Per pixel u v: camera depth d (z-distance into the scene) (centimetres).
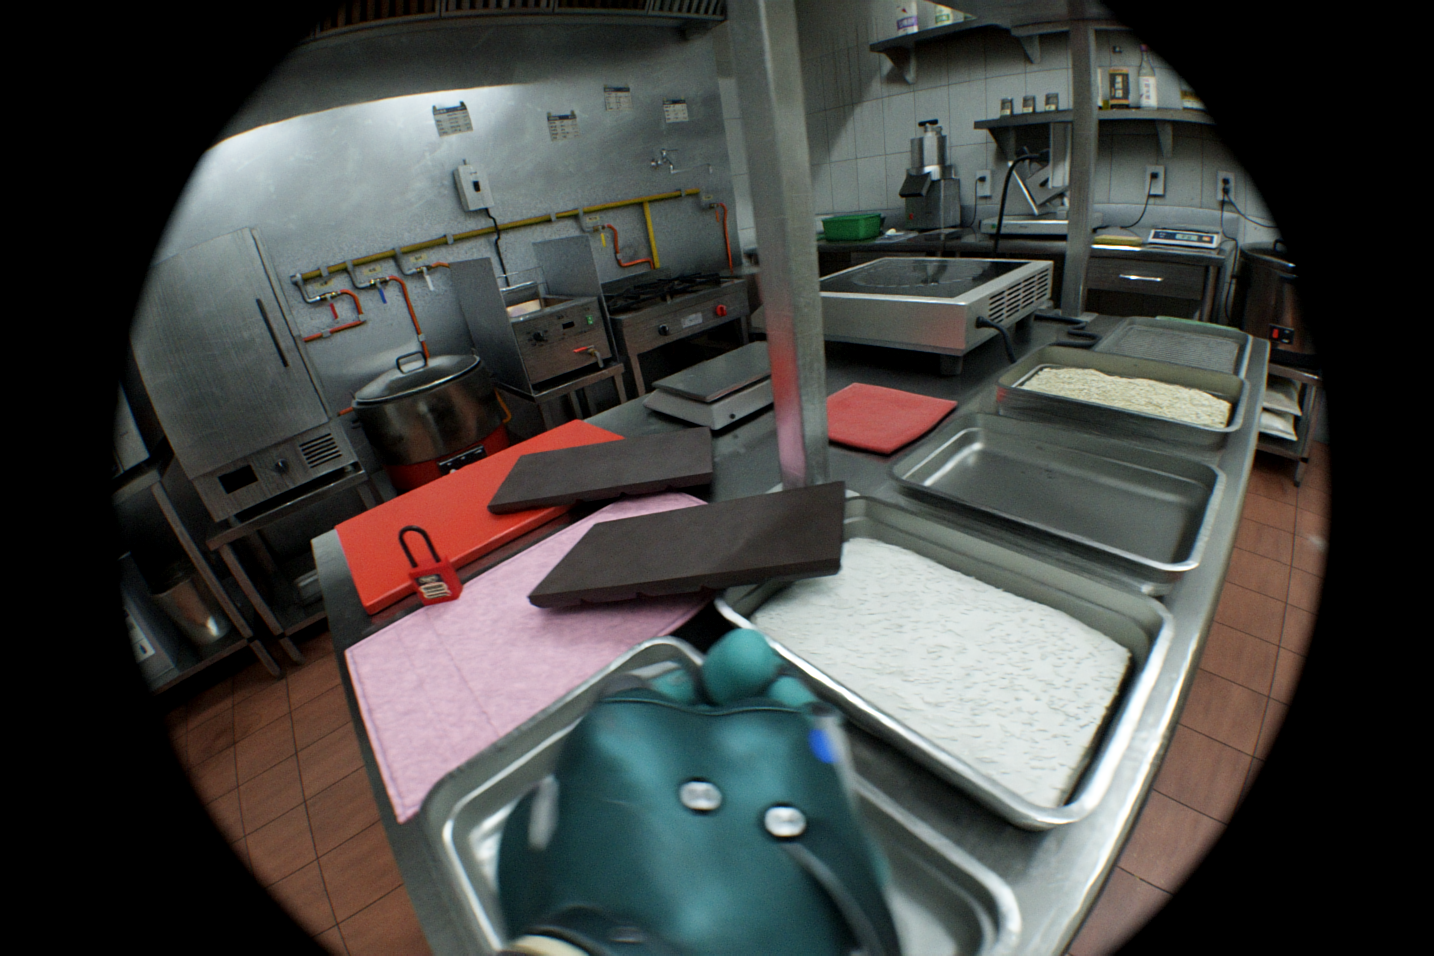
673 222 279.0
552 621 48.1
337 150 174.4
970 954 21.5
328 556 65.2
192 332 122.5
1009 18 81.4
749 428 79.8
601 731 11.5
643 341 215.4
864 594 42.1
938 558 46.0
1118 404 58.9
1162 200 199.7
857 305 91.0
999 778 28.5
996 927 20.6
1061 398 59.3
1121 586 35.1
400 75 179.2
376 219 191.0
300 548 204.3
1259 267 150.1
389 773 35.6
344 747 133.6
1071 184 93.5
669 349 300.4
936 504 50.4
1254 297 156.1
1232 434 57.4
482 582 55.0
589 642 45.0
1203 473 46.1
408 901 96.4
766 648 18.2
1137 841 85.6
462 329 225.4
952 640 36.1
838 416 77.1
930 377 86.8
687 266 292.8
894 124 274.7
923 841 23.8
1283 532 145.3
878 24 253.6
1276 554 138.4
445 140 198.0
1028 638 35.7
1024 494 54.2
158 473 122.3
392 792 34.2
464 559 58.4
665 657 38.6
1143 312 225.7
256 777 125.4
